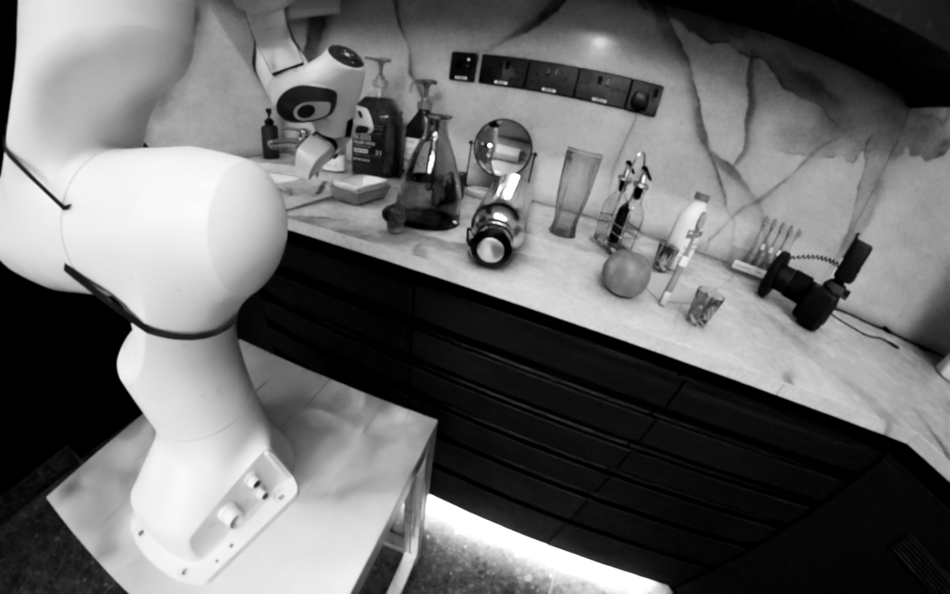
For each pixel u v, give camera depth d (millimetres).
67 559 578
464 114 950
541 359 569
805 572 473
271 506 325
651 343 453
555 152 910
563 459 679
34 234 125
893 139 505
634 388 524
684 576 753
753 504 539
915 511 308
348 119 592
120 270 145
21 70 85
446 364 666
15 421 611
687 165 784
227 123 987
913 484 320
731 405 465
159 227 141
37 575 498
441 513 1052
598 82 763
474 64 853
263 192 180
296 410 456
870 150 548
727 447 503
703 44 621
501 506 877
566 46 751
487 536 1004
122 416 921
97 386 815
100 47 102
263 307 854
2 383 568
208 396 240
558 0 694
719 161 744
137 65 126
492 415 690
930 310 609
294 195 747
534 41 772
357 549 315
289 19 963
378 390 810
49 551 567
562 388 582
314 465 390
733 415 471
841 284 520
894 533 333
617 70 736
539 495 779
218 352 235
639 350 521
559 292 507
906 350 602
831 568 425
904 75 381
